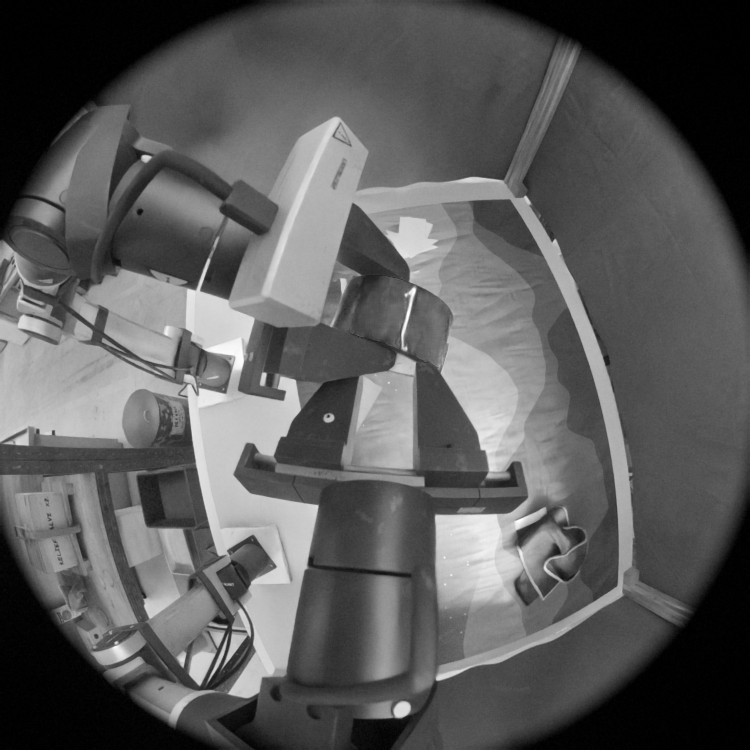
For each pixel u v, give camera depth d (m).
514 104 0.390
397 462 0.525
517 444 0.517
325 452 0.126
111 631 0.112
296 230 0.075
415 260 0.608
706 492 0.242
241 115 0.354
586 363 0.540
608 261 0.447
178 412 1.214
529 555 0.460
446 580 0.470
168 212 0.080
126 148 0.065
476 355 0.557
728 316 0.185
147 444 1.024
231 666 0.728
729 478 0.190
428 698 0.054
